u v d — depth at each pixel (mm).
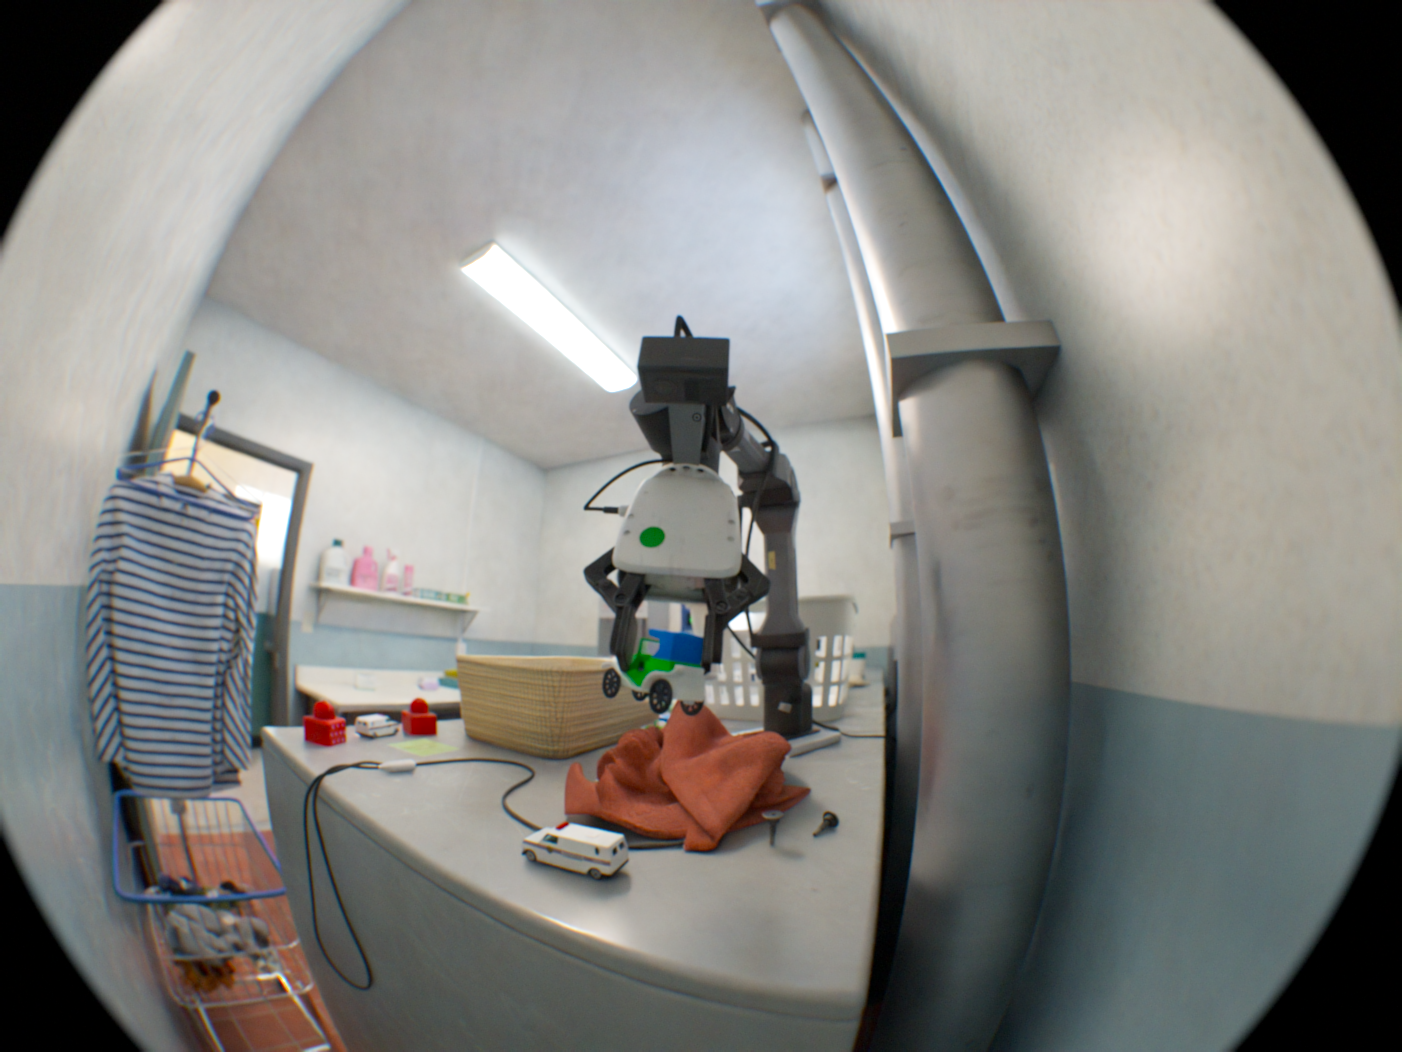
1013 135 154
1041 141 129
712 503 382
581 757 594
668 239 1597
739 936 189
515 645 3547
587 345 2206
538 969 186
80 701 274
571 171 1242
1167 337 98
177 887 348
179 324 869
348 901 275
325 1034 338
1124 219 97
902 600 680
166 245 291
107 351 234
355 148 913
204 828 1067
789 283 1826
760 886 248
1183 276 75
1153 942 60
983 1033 132
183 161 162
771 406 2956
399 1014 226
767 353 2374
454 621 2999
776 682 711
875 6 225
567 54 785
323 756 389
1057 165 127
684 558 348
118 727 356
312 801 320
